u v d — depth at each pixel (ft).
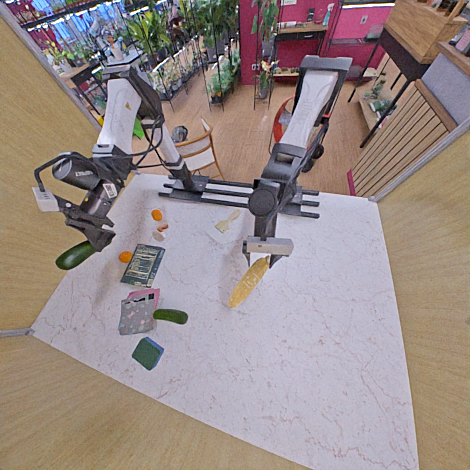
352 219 2.029
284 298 1.692
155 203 2.584
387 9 6.930
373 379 1.298
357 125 7.424
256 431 1.243
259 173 6.637
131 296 1.876
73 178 0.910
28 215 1.682
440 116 2.743
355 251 1.831
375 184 4.308
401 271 1.554
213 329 1.635
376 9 7.026
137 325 1.677
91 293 1.981
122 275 2.048
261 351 1.497
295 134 0.896
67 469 0.746
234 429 1.264
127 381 1.505
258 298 1.724
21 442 0.790
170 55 8.990
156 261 1.971
